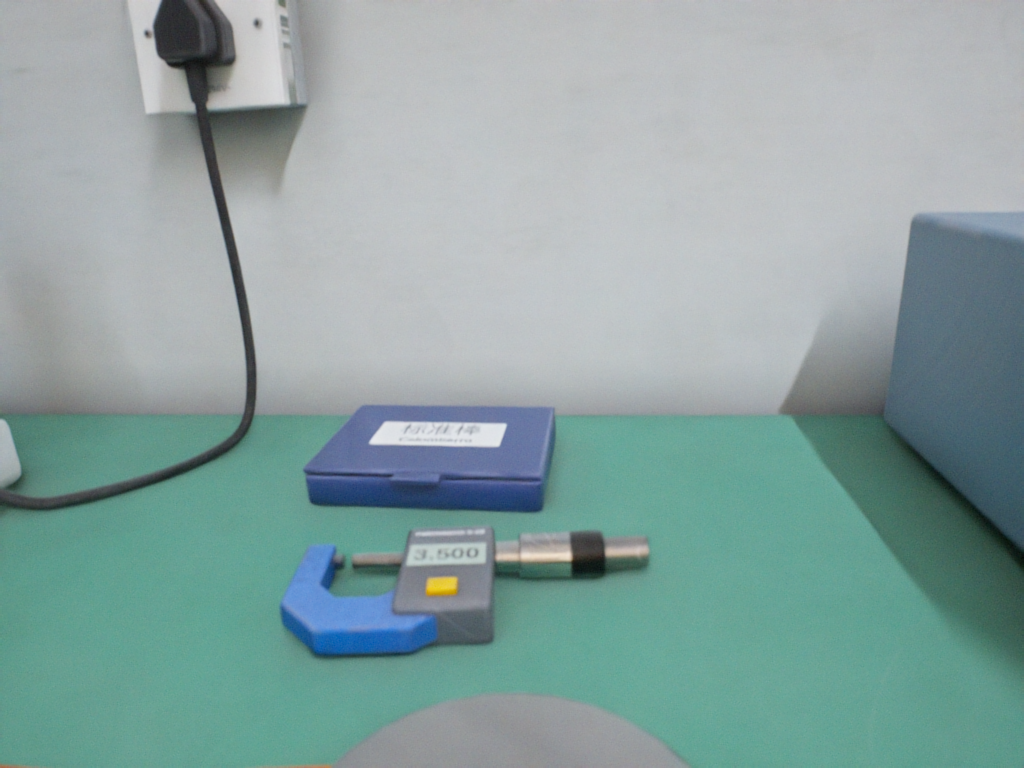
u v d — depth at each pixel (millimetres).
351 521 331
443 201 429
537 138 411
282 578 288
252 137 427
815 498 333
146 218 451
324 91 414
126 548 314
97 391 498
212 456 400
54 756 201
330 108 417
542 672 230
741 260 422
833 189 403
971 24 367
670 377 451
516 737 182
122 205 450
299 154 428
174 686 229
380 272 448
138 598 277
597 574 275
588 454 393
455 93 407
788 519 316
